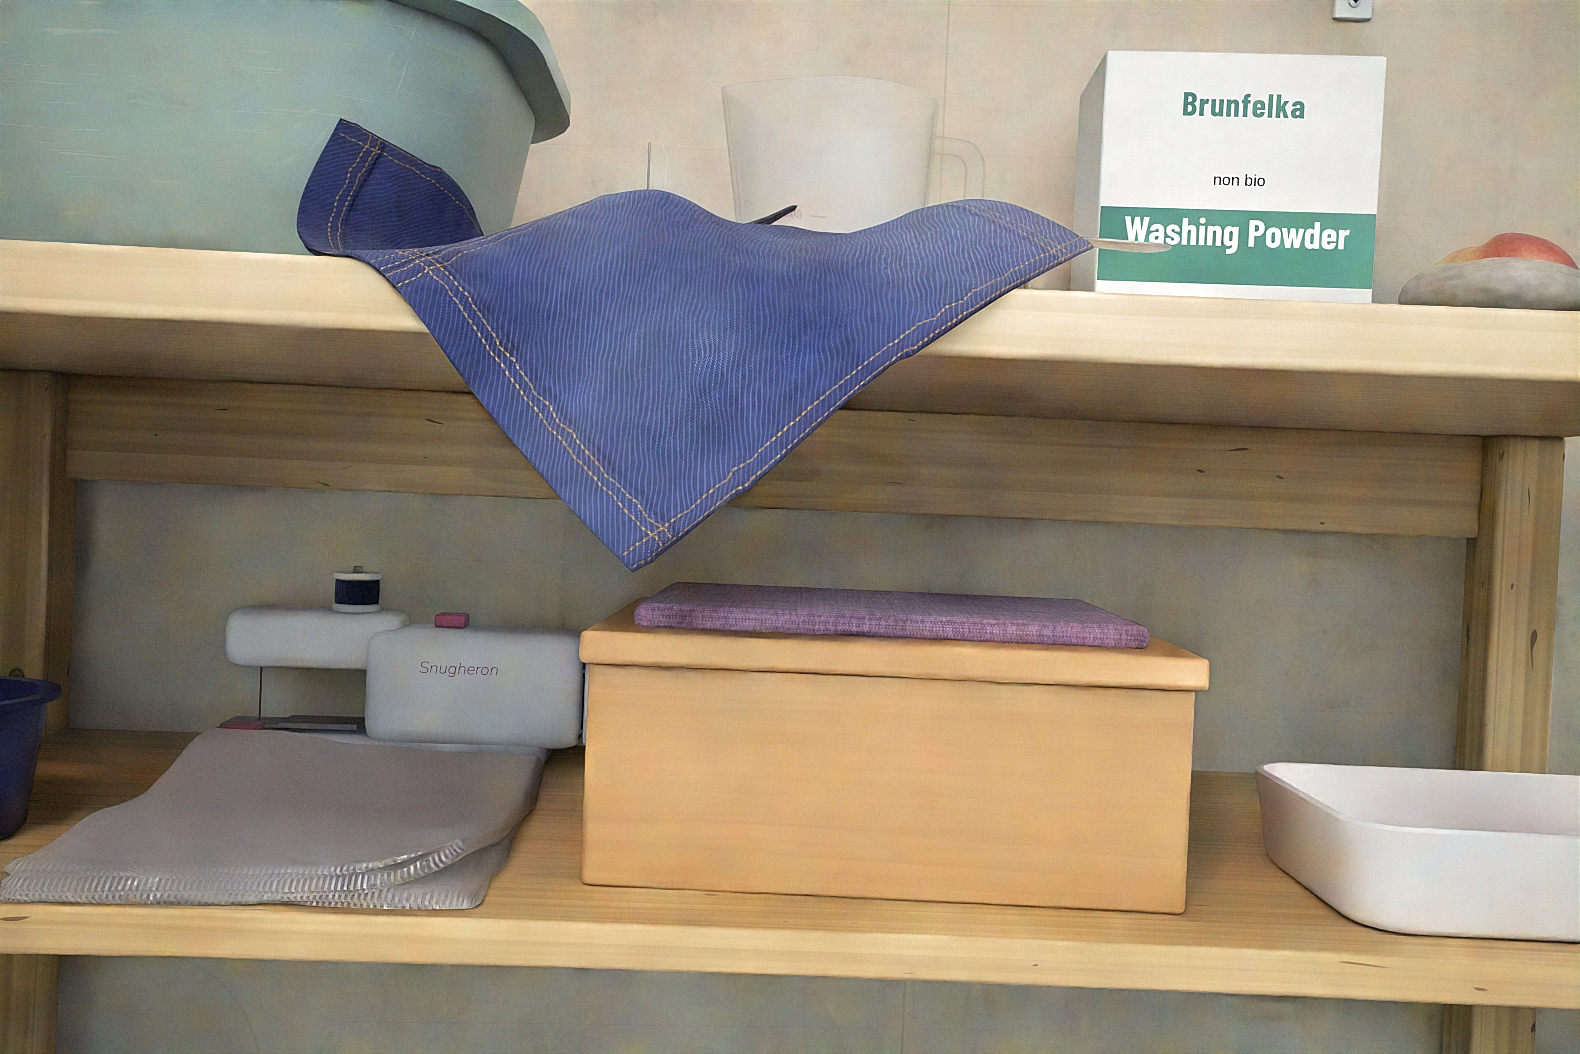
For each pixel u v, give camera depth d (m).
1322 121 0.746
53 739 0.821
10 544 0.820
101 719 0.888
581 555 0.891
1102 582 0.898
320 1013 0.896
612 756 0.563
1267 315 0.503
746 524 0.892
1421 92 0.893
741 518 0.892
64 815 0.648
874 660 0.548
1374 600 0.901
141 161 0.566
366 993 0.896
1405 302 0.604
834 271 0.499
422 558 0.889
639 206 0.525
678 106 0.884
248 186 0.569
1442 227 0.895
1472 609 0.859
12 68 0.557
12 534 0.820
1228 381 0.558
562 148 0.884
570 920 0.521
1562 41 0.893
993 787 0.561
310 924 0.517
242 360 0.672
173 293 0.496
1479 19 0.892
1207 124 0.749
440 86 0.591
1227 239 0.750
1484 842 0.539
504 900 0.542
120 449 0.837
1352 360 0.504
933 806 0.561
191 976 0.894
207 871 0.531
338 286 0.497
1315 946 0.530
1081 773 0.560
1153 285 0.752
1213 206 0.749
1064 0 0.887
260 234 0.573
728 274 0.496
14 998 0.827
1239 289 0.750
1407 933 0.550
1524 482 0.835
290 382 0.827
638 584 0.892
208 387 0.837
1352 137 0.746
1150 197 0.751
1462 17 0.892
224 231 0.572
